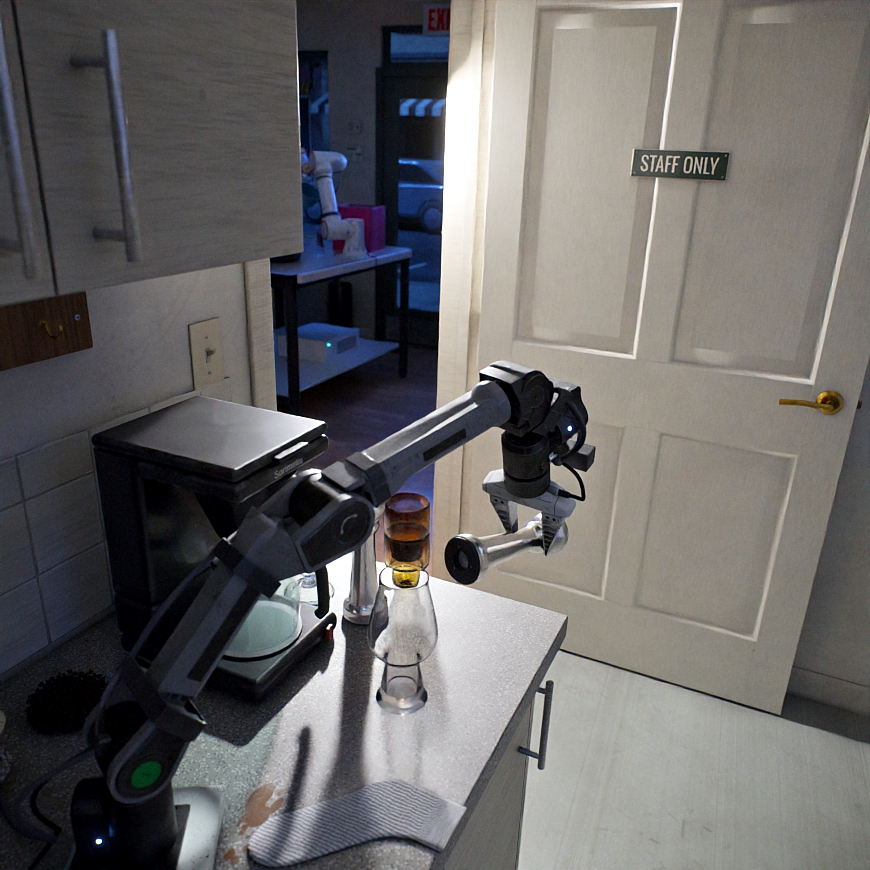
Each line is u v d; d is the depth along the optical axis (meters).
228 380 1.286
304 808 0.807
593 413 2.227
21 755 0.867
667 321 2.053
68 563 1.049
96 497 1.073
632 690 2.372
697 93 1.850
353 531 0.743
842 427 1.948
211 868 0.732
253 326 1.309
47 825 0.725
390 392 5.129
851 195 1.785
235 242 0.775
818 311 1.896
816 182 1.805
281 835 0.774
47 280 0.587
